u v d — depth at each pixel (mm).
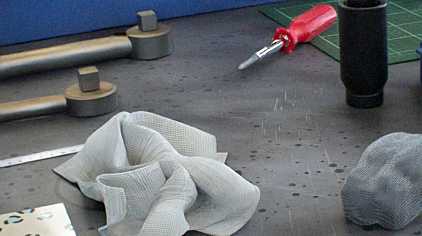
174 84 1005
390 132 838
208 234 685
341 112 893
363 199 667
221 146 838
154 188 687
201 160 701
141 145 744
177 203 671
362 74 878
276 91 961
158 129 785
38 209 742
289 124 874
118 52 1089
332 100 925
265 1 1291
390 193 658
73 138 882
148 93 985
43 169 819
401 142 695
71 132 897
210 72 1034
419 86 944
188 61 1077
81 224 715
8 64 1049
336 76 991
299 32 1084
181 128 787
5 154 857
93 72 932
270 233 679
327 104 915
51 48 1070
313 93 947
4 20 1188
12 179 803
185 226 660
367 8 856
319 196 729
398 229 668
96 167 762
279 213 708
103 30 1233
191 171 694
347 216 685
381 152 688
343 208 684
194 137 784
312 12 1121
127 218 699
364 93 889
